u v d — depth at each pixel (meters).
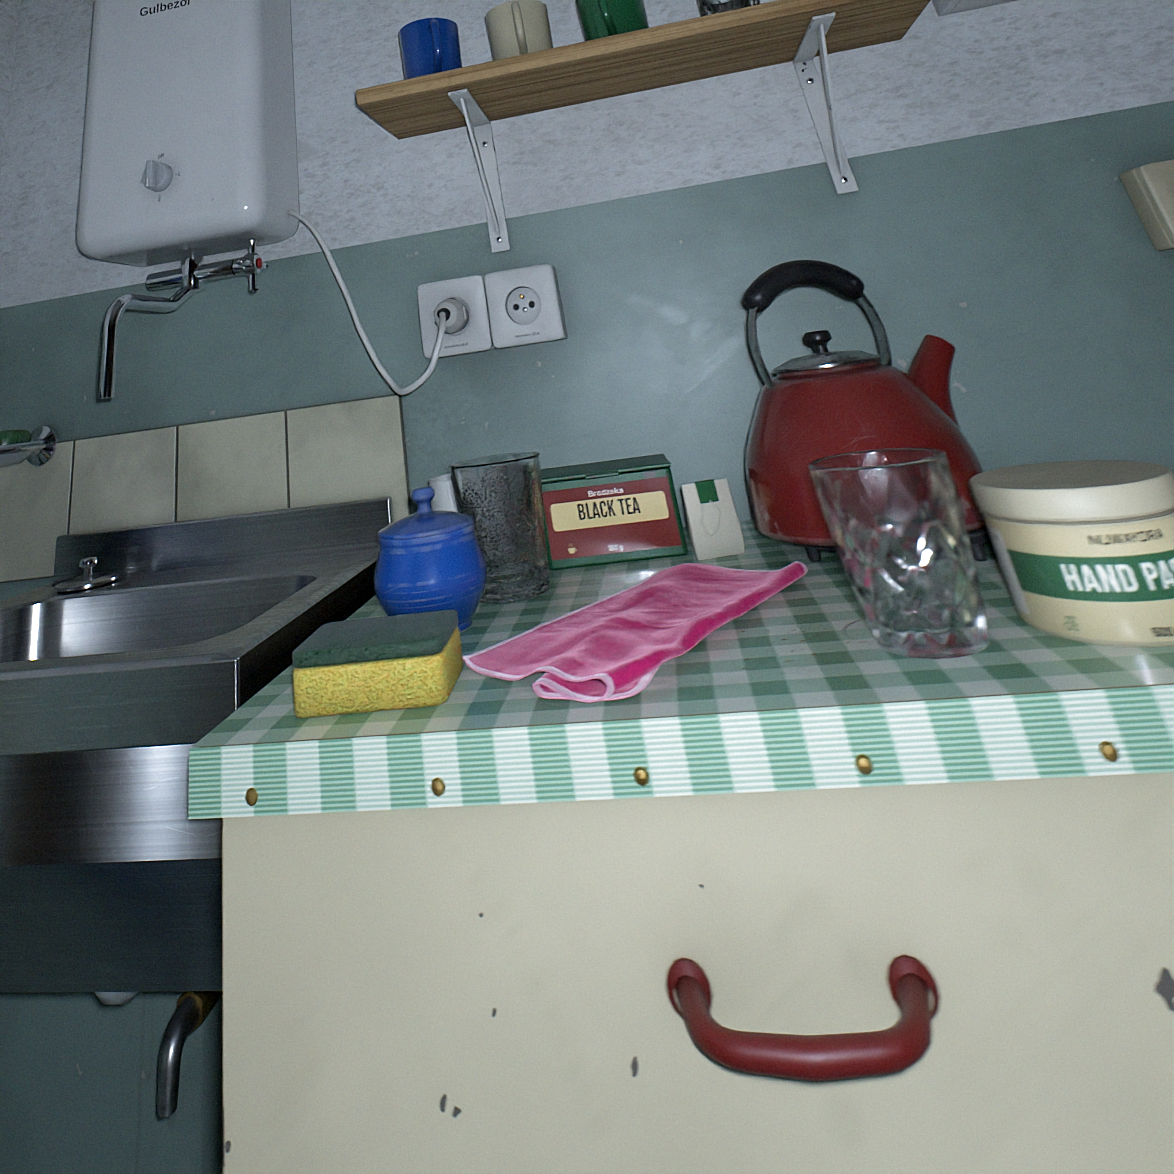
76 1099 0.776
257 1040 0.400
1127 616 0.405
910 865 0.368
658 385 0.893
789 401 0.666
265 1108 0.389
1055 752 0.359
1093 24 0.929
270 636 0.602
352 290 1.020
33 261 1.151
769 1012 0.361
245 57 1.023
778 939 0.369
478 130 1.057
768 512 0.647
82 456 1.015
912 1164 0.334
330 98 1.136
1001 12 0.959
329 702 0.461
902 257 0.884
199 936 0.574
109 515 0.978
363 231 1.048
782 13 0.853
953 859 0.365
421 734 0.418
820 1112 0.346
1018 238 0.864
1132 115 0.883
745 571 0.625
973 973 0.350
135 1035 0.784
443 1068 0.380
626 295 0.938
